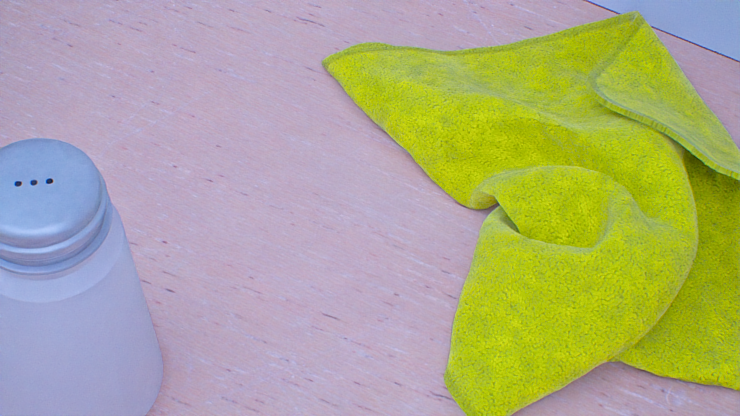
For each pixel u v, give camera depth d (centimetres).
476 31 64.3
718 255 57.6
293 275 56.9
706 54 63.8
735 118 61.8
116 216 47.9
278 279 56.8
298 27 64.2
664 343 54.5
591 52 63.2
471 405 52.8
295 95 62.0
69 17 64.2
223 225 58.2
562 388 54.4
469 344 53.7
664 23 64.2
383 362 54.8
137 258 57.2
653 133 56.6
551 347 52.8
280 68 62.8
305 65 63.0
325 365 54.7
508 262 53.6
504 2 65.3
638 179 56.0
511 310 53.3
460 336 54.0
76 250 45.6
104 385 49.9
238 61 63.0
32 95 61.7
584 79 61.9
